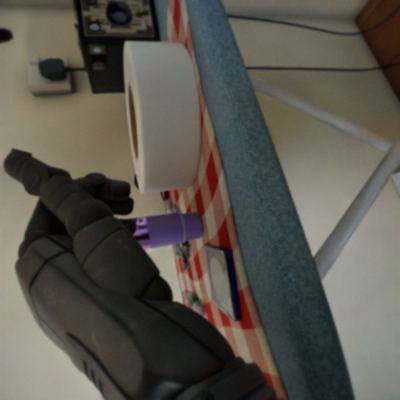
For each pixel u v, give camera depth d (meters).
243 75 0.200
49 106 0.640
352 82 0.884
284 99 0.484
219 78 0.198
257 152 0.177
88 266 0.111
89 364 0.104
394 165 0.389
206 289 0.300
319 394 0.137
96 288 0.107
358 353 0.573
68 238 0.125
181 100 0.228
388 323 0.610
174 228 0.266
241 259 0.194
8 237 0.522
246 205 0.177
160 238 0.263
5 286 0.492
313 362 0.140
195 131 0.238
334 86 0.859
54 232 0.133
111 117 0.661
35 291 0.112
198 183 0.274
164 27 0.327
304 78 0.845
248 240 0.181
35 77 0.619
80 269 0.112
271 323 0.165
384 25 0.908
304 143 0.750
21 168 0.137
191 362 0.094
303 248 0.159
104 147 0.629
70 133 0.625
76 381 0.462
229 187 0.201
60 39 0.717
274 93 0.482
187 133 0.236
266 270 0.163
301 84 0.833
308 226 0.659
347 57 0.926
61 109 0.643
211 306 0.289
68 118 0.638
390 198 0.741
